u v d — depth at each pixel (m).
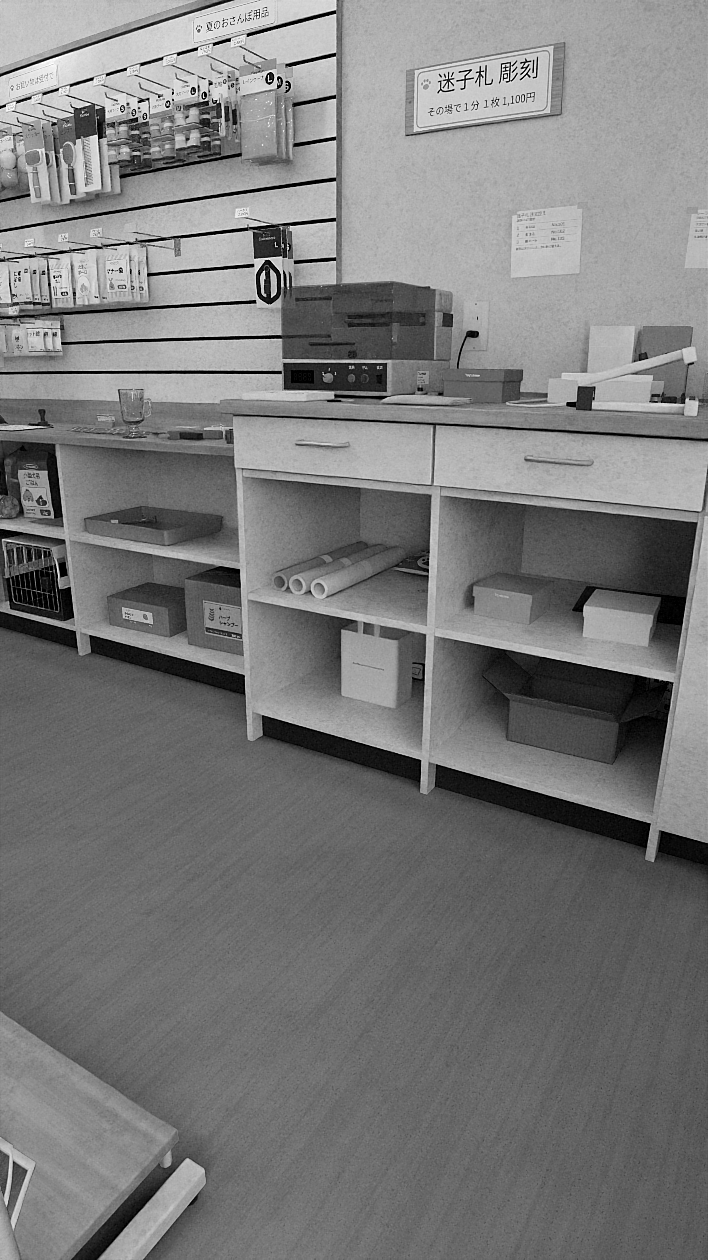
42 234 2.597
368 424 1.544
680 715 1.380
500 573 1.778
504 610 1.661
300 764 1.881
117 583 2.642
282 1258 0.814
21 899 1.390
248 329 2.272
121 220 2.404
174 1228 0.843
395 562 2.077
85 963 1.242
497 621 1.662
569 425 1.311
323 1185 0.895
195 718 2.119
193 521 2.529
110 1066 1.053
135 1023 1.127
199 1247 0.823
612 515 1.886
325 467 1.625
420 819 1.655
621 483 1.322
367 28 1.861
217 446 2.002
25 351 2.677
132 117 2.163
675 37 1.538
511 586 1.675
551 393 1.645
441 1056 1.076
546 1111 0.990
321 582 1.801
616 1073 1.044
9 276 2.662
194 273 2.316
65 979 1.207
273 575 1.869
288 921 1.347
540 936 1.311
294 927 1.333
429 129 1.850
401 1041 1.102
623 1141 0.946
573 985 1.203
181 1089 1.021
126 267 2.290
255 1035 1.111
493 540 1.832
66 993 1.179
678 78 1.559
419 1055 1.078
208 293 2.310
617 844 1.565
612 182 1.686
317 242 2.078
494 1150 0.938
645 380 1.579
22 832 1.593
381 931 1.324
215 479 2.511
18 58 2.466
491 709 1.947
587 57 1.635
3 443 3.029
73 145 2.314
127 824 1.628
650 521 1.843
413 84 1.837
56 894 1.406
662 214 1.653
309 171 2.030
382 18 1.835
